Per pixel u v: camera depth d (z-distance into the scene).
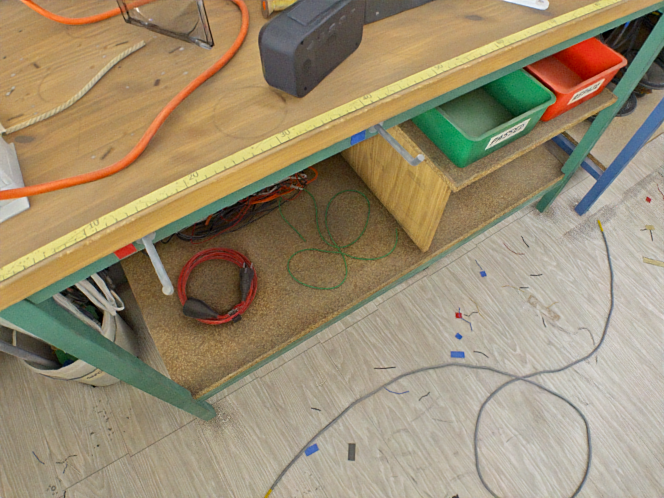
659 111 0.999
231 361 0.965
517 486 1.017
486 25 0.521
